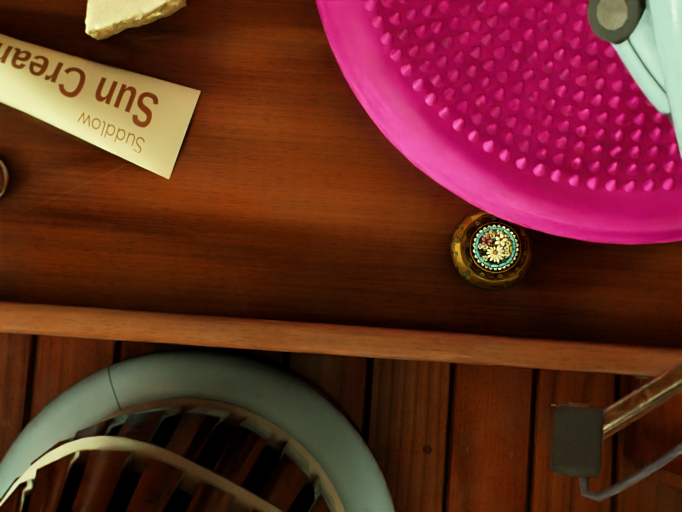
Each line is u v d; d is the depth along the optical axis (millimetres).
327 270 637
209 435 1031
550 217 601
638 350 606
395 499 1488
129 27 646
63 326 602
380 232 640
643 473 421
